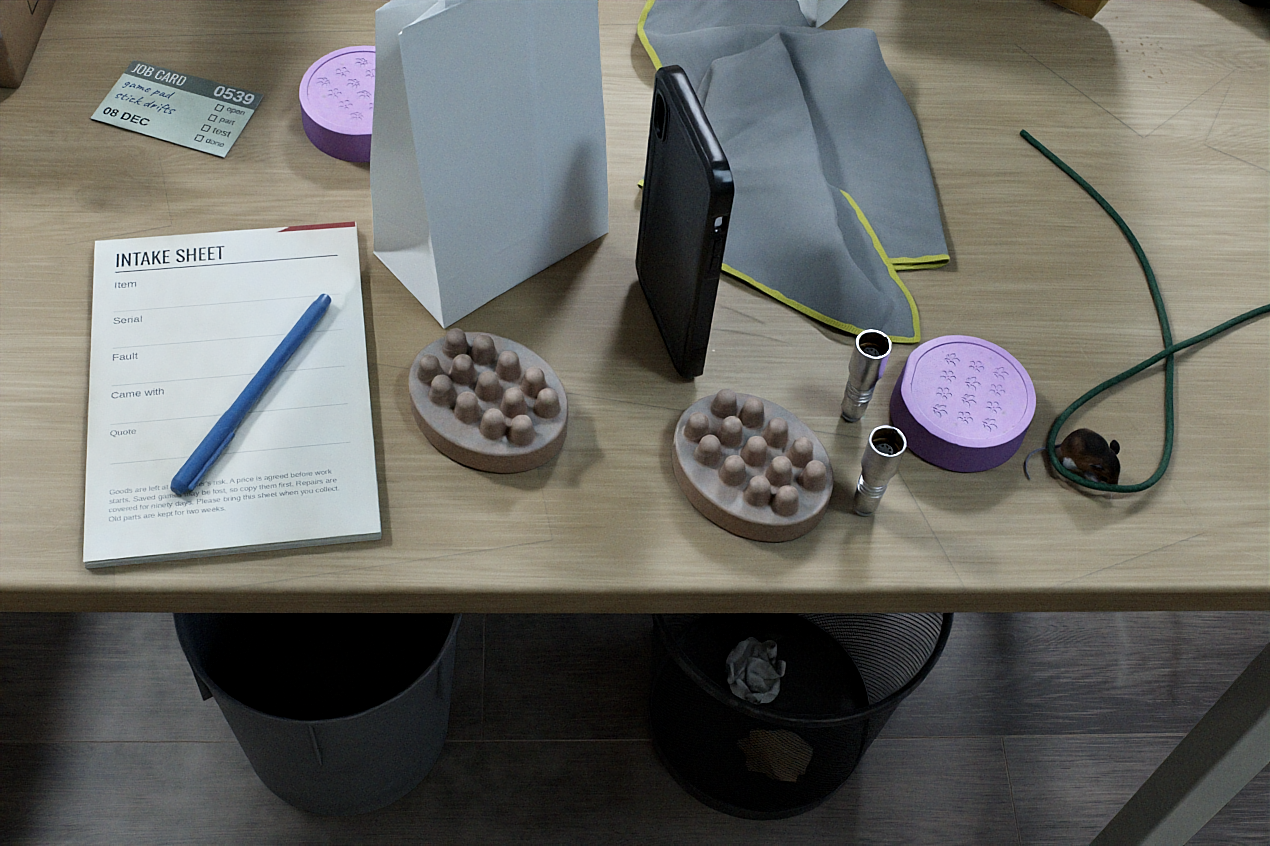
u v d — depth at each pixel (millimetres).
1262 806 1563
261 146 976
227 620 1454
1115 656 1647
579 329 913
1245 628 1675
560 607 833
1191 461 889
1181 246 980
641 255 913
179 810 1490
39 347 881
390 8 761
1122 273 964
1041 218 985
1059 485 874
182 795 1499
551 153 874
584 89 863
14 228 928
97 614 1598
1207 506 873
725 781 1538
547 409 848
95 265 906
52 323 891
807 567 835
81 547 813
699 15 1060
